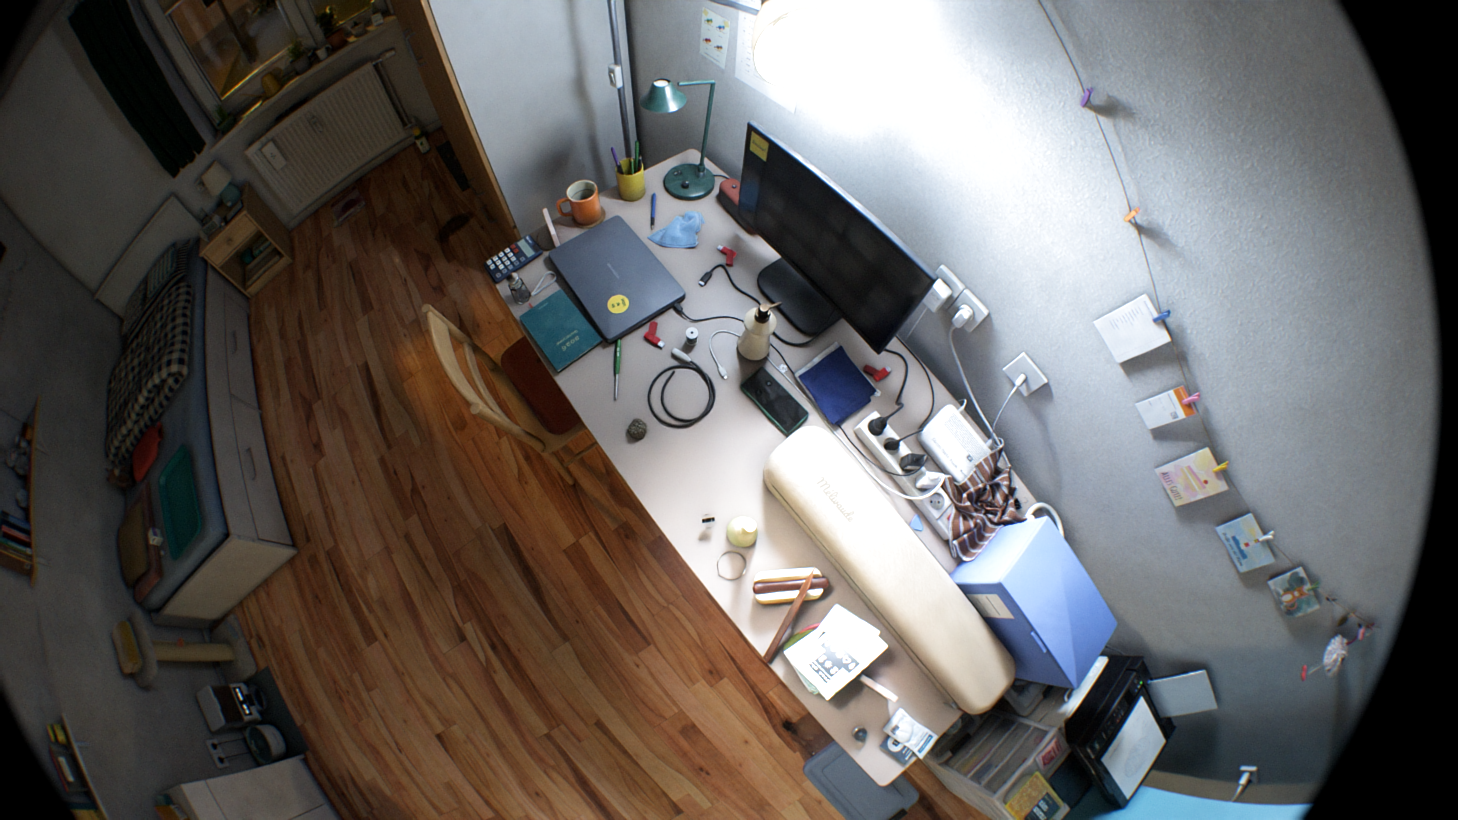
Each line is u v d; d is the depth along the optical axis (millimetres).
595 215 1183
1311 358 206
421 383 1830
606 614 1492
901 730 718
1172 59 249
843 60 741
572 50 1158
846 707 756
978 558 803
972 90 568
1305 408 230
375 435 1734
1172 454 531
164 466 1138
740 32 895
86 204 817
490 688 1362
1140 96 329
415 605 1469
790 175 856
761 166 915
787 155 826
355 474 1664
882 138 798
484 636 1441
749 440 981
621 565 1562
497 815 1140
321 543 1535
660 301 1085
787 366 1048
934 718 729
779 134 1042
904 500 925
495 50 1007
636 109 1530
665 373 1040
